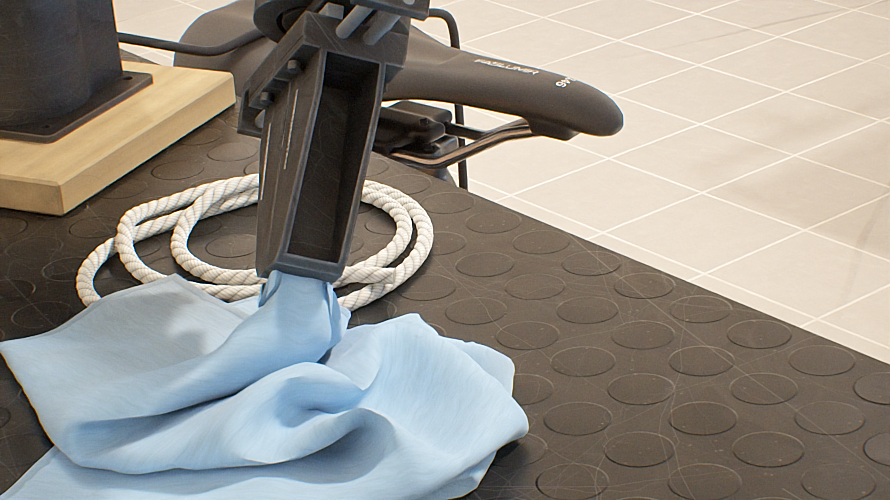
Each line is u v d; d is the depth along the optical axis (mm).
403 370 754
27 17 978
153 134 999
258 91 775
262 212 758
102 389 739
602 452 724
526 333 811
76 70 1007
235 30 1144
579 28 3997
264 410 707
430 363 752
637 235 3103
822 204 3169
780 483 699
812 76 3682
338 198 747
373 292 841
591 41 3923
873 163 3305
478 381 737
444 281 858
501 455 726
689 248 3051
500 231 901
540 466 718
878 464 707
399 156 1109
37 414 761
